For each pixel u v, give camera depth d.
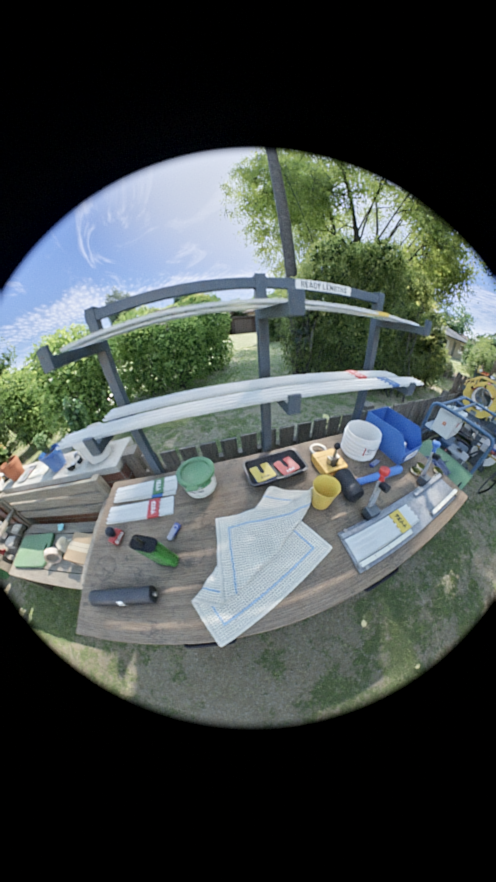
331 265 1.901
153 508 0.485
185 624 0.241
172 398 0.429
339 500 0.476
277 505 0.479
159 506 0.493
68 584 0.451
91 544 0.508
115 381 0.390
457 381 2.570
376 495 0.381
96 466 0.756
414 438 0.568
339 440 0.705
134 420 0.343
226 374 4.443
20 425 1.916
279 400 0.396
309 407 2.612
